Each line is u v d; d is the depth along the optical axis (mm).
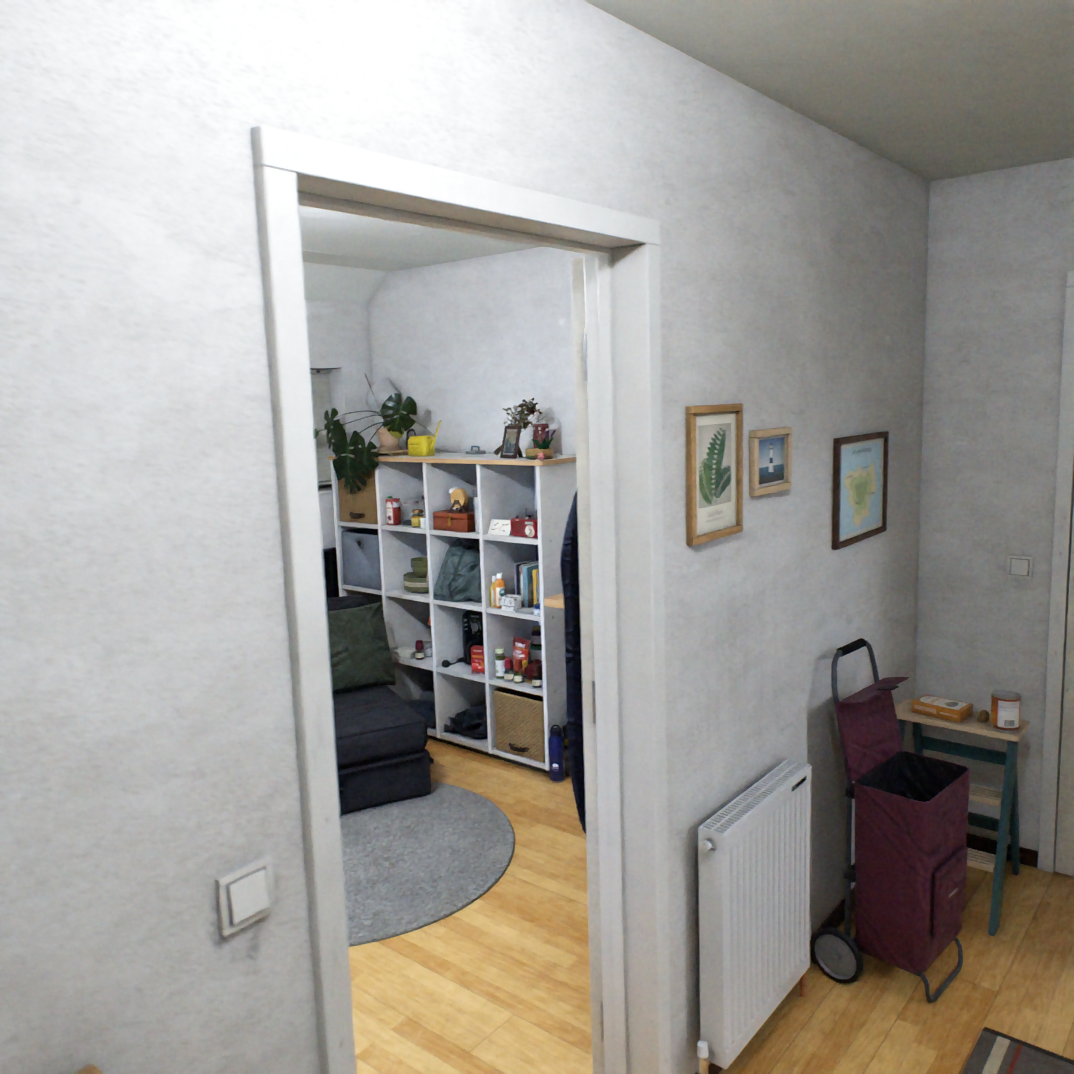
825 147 2539
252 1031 1257
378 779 3942
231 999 1227
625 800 2073
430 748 4639
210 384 1143
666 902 2087
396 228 3792
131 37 1040
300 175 1215
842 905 3013
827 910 2945
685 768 2156
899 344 3123
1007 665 3305
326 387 5138
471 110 1465
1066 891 3166
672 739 2100
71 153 998
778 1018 2572
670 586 2047
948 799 2590
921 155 2879
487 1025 2580
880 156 2867
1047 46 1983
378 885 3326
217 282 1142
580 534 2069
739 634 2330
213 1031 1209
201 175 1116
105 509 1052
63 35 985
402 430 4706
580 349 2003
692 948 2243
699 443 2088
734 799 2301
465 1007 2659
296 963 1307
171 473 1111
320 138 1246
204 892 1185
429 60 1389
